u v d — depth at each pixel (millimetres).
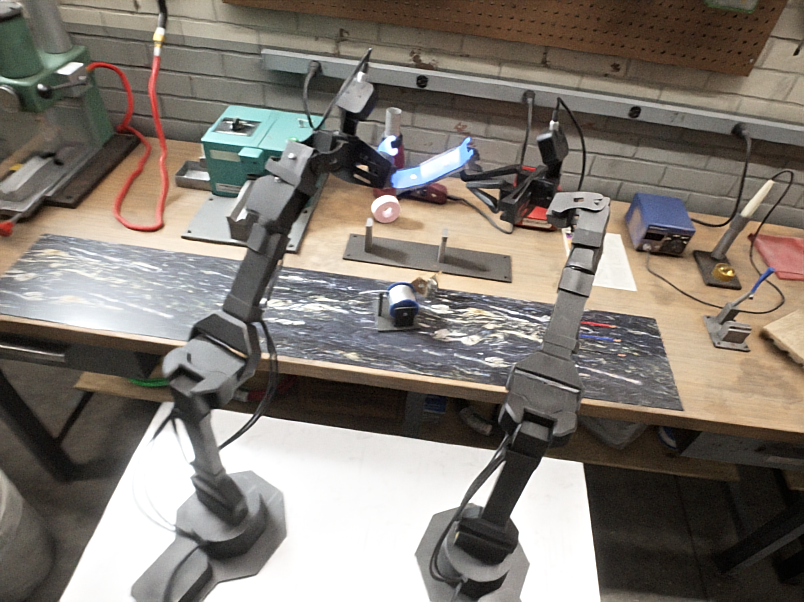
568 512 1045
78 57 1285
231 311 697
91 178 1337
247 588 892
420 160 1546
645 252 1371
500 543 851
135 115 1533
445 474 1079
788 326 1166
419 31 1289
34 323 1015
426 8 1223
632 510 1810
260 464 1055
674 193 1534
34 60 1158
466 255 1280
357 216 1360
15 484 1664
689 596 1621
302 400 1678
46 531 1498
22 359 1165
